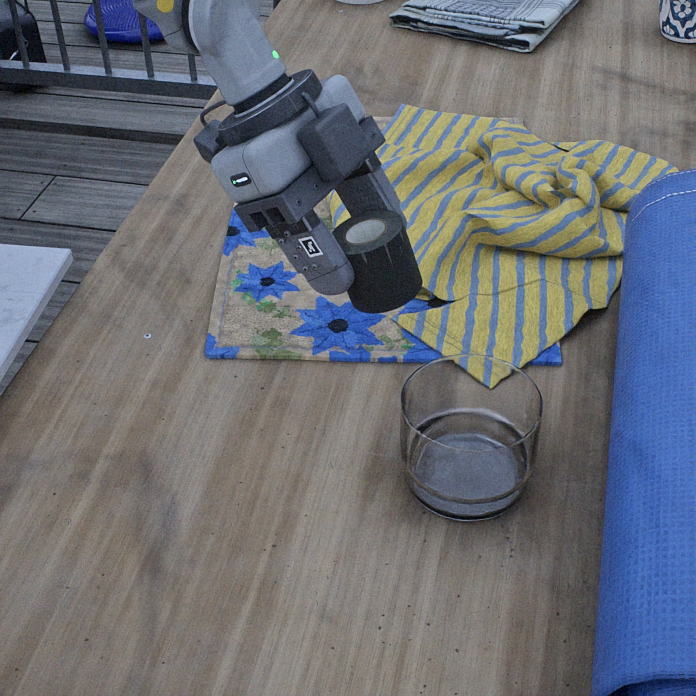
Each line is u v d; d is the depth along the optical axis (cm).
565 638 57.6
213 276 83.6
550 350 75.2
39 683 56.3
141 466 68.2
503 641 57.6
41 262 82.3
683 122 100.4
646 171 92.1
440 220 87.3
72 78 256.3
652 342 63.1
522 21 113.1
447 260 80.9
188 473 67.6
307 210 64.0
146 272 84.3
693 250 68.3
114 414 72.0
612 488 57.4
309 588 60.6
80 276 215.9
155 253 86.2
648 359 62.2
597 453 68.0
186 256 85.8
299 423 70.8
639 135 98.7
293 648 57.6
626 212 88.2
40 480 67.5
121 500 66.0
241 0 62.4
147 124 263.6
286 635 58.2
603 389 72.6
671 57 111.0
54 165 249.9
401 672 56.3
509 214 85.7
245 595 60.3
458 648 57.3
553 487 65.9
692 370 59.7
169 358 76.2
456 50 113.5
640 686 48.2
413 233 85.9
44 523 64.8
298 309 79.5
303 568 61.7
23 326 76.4
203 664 57.0
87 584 61.2
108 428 70.9
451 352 75.0
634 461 56.5
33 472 68.0
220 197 92.4
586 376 73.6
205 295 81.8
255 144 62.1
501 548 62.4
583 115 101.9
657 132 99.1
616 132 99.3
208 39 61.3
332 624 58.7
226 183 65.4
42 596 60.6
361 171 68.9
